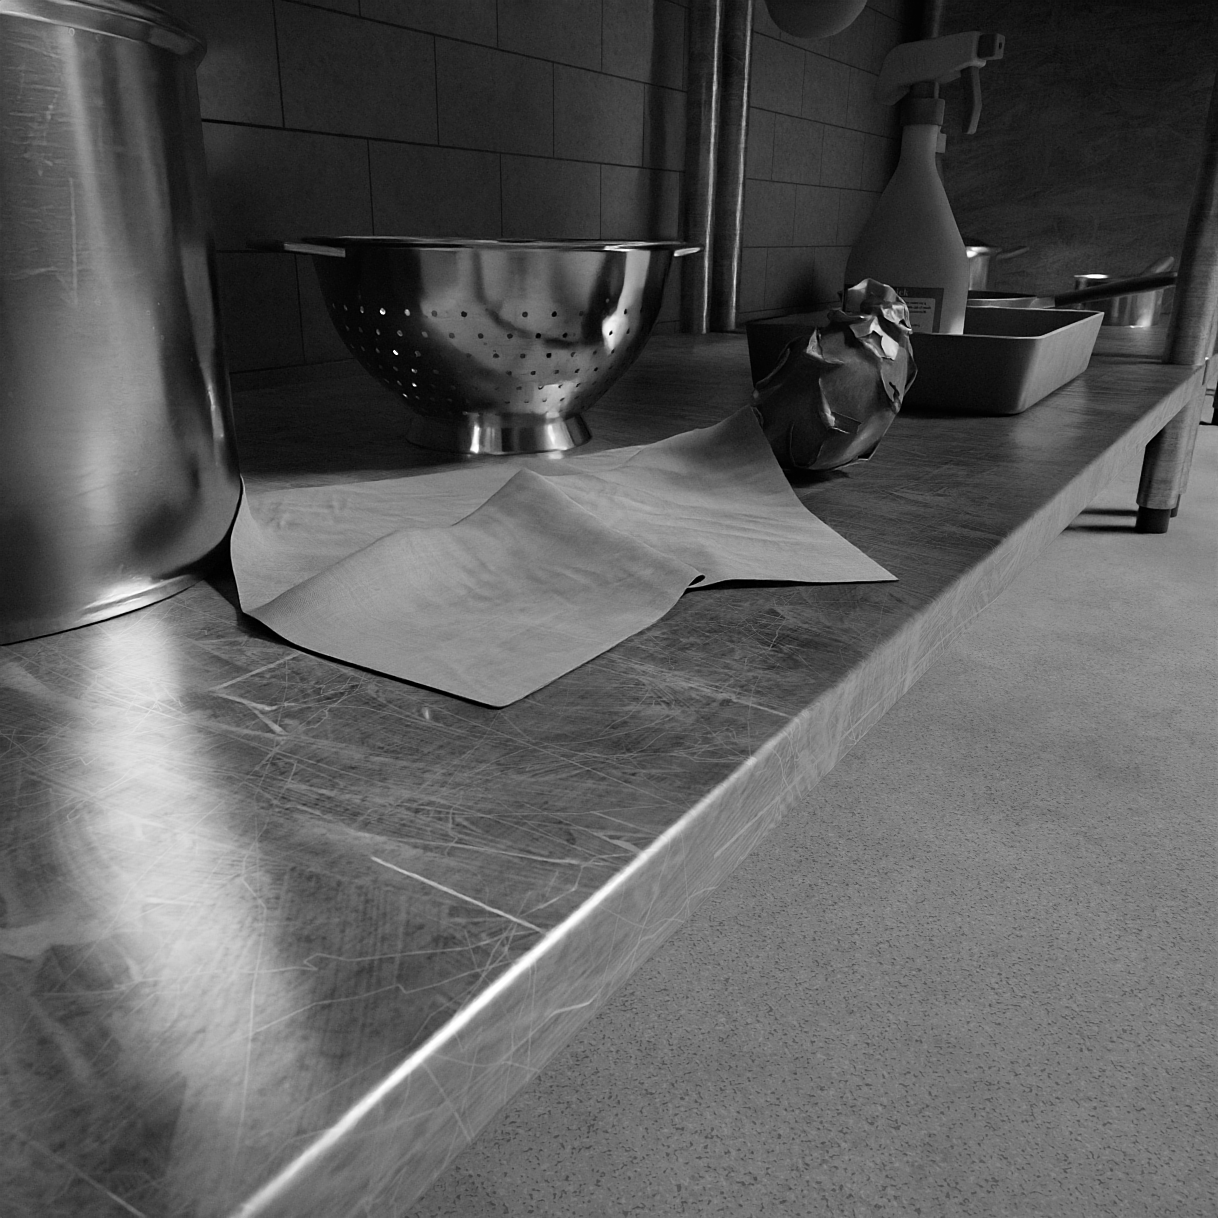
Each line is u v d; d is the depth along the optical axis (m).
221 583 0.414
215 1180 0.155
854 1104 0.418
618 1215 0.370
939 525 0.509
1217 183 1.104
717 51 1.362
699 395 0.911
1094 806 0.639
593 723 0.299
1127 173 1.938
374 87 1.005
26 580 0.344
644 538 0.477
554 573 0.421
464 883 0.225
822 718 0.318
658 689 0.322
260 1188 0.154
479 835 0.243
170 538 0.386
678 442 0.588
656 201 1.450
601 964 0.227
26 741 0.285
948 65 0.819
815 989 0.481
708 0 1.338
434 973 0.198
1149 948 0.512
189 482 0.393
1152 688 0.808
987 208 2.079
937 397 0.836
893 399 0.588
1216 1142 0.404
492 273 0.575
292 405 0.832
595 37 1.271
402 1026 0.185
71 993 0.192
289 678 0.327
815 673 0.336
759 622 0.379
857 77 1.930
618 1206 0.373
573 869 0.231
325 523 0.495
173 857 0.234
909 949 0.509
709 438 0.580
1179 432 1.187
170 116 0.367
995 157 2.047
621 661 0.343
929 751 0.704
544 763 0.277
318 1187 0.162
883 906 0.541
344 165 0.993
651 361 1.148
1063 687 0.807
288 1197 0.156
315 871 0.229
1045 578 1.065
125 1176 0.156
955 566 0.446
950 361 0.820
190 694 0.315
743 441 0.571
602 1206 0.373
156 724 0.296
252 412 0.798
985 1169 0.390
